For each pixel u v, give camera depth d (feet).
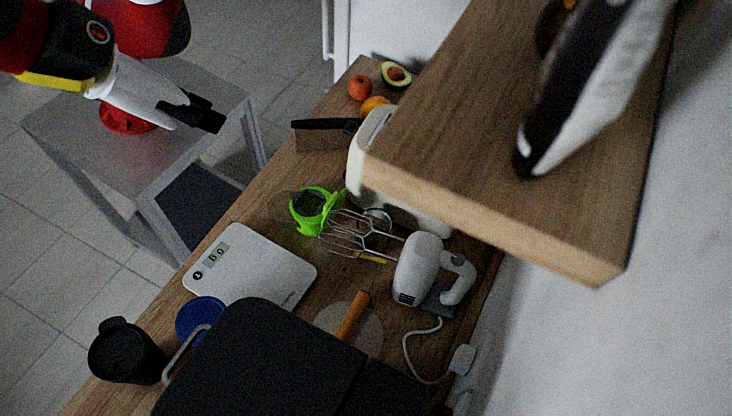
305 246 2.923
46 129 3.828
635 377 0.710
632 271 0.907
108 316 5.498
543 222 0.975
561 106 0.862
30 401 4.925
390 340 2.620
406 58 3.958
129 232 5.639
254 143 4.704
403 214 2.863
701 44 1.129
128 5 2.767
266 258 2.797
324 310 2.690
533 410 1.069
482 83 1.208
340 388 1.489
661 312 0.728
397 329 2.658
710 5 1.198
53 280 5.706
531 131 0.965
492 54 1.278
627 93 0.870
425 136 1.091
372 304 2.637
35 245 5.955
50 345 5.267
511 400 1.270
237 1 9.146
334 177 3.238
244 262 2.773
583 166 1.069
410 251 2.255
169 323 2.598
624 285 0.913
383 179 1.088
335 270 2.843
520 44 1.311
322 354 1.546
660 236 0.859
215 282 2.691
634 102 1.204
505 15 1.386
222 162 6.888
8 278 5.683
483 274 2.808
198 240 5.232
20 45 1.303
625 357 0.771
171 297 2.683
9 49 1.293
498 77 1.225
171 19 2.850
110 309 5.547
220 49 8.310
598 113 0.860
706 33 1.130
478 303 2.620
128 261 5.914
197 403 1.437
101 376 2.021
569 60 0.794
